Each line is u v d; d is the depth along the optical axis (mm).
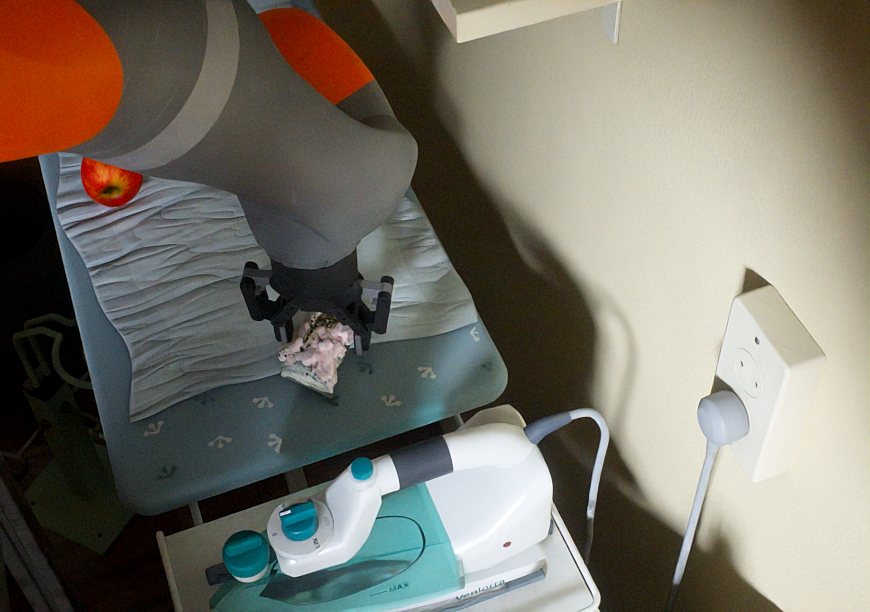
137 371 1135
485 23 753
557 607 993
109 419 1105
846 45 653
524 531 949
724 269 871
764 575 961
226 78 701
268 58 736
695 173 871
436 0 773
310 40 844
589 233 1115
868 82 644
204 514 2049
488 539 941
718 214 855
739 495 962
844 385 758
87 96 580
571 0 766
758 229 806
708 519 1040
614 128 988
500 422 963
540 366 1395
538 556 990
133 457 1076
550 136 1139
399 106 1690
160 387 1123
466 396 1117
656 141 918
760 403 811
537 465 934
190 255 1236
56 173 1323
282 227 908
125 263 1230
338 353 1109
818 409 799
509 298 1437
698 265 911
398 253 1231
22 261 2086
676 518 1114
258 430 1093
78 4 562
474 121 1363
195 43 669
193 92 681
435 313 1177
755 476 854
